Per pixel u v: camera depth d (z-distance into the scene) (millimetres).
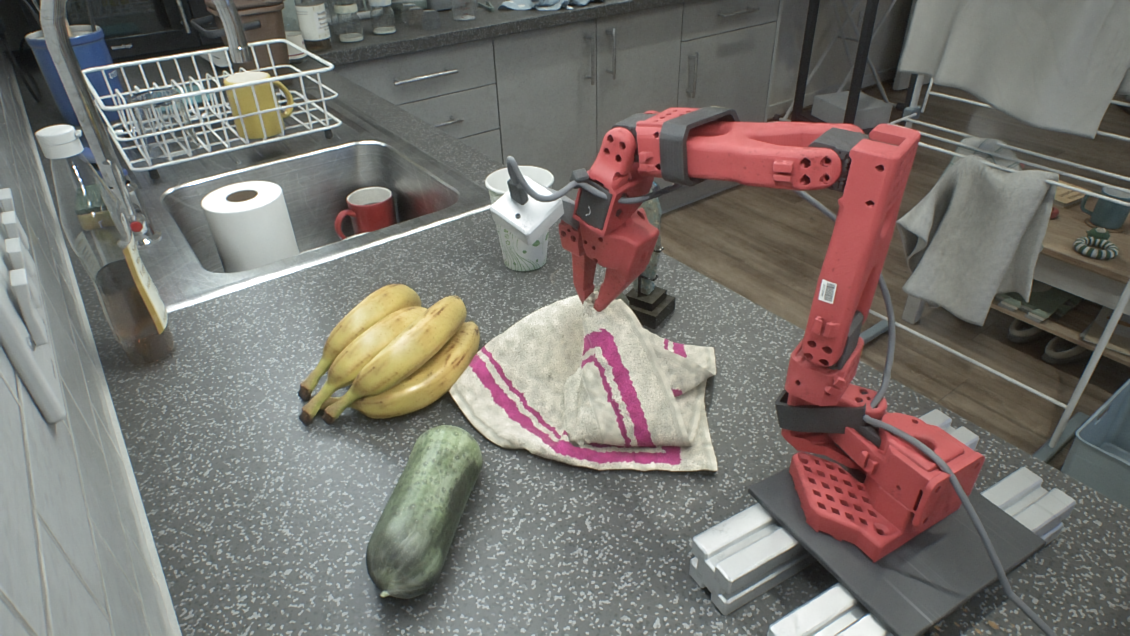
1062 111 1318
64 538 294
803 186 393
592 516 540
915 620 413
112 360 720
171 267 875
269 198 915
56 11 773
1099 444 1804
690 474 573
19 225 452
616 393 566
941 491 419
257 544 525
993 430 1883
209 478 581
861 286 407
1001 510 479
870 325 2300
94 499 395
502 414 624
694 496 554
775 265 2637
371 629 465
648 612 471
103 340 750
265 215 905
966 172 1510
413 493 497
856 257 393
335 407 620
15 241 385
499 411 627
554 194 458
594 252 523
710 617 467
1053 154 3486
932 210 1543
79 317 751
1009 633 453
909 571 440
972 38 1407
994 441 597
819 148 385
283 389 675
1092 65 1267
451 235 936
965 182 1519
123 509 482
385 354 601
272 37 1475
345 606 480
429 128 1295
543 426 616
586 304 575
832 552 453
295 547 522
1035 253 1482
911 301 2271
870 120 3399
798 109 3617
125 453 605
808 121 3565
